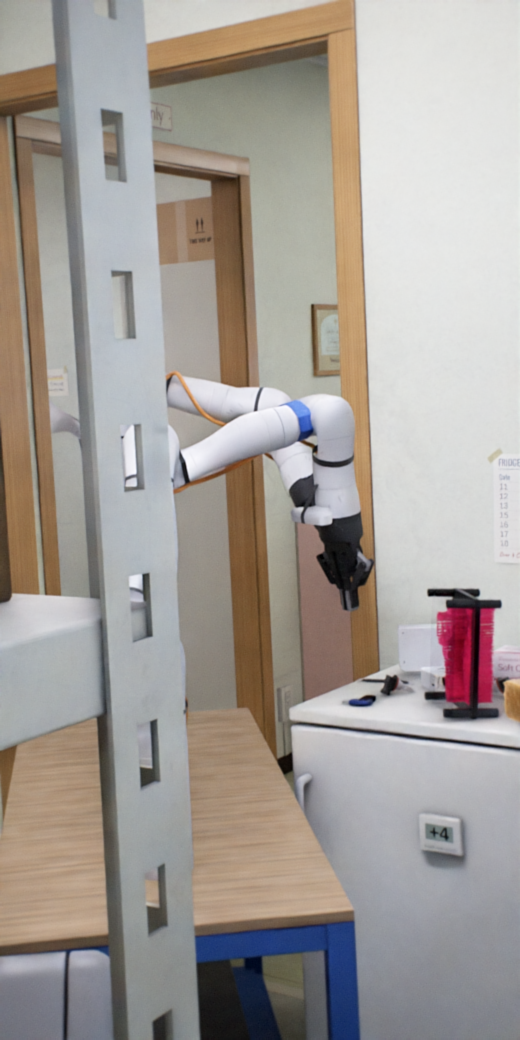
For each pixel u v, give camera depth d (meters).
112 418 0.457
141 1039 0.475
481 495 2.756
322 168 5.095
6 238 3.474
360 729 2.424
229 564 4.892
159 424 0.477
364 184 2.827
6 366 3.478
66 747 2.716
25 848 2.136
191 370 4.893
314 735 2.453
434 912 2.356
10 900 1.925
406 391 2.823
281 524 4.908
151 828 0.477
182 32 3.034
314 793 2.466
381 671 2.744
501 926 2.289
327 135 5.119
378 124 2.796
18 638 0.429
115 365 0.458
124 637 0.463
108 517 0.456
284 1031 3.026
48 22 3.237
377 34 2.778
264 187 4.788
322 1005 2.505
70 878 1.995
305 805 2.479
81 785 2.453
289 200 4.918
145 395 0.471
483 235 2.696
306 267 5.017
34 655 0.432
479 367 2.729
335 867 2.458
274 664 4.885
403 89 2.759
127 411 0.463
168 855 0.485
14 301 3.499
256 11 2.926
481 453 2.746
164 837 0.483
